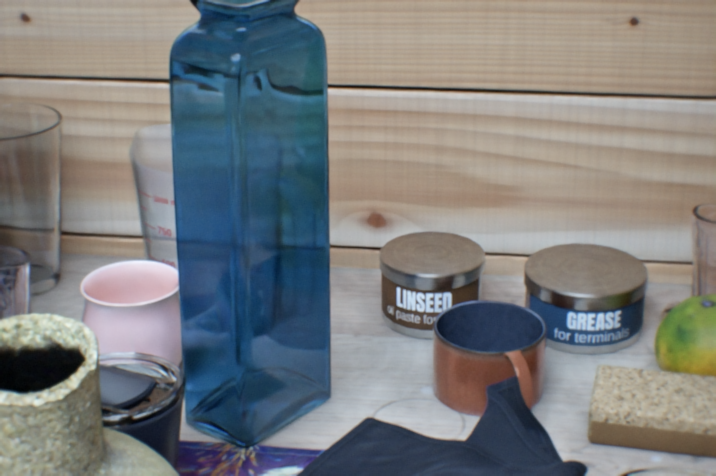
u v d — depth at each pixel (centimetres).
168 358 100.8
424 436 95.8
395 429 96.6
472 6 110.9
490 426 94.6
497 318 103.7
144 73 117.2
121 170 121.2
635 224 116.4
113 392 83.7
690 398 94.7
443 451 93.4
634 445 94.0
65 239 124.7
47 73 118.5
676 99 112.0
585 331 105.4
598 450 94.3
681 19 108.9
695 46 109.6
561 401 100.1
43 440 67.6
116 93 118.4
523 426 95.7
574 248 111.6
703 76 110.4
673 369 99.3
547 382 102.6
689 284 117.1
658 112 112.2
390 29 112.6
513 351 96.2
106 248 124.5
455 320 103.1
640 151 113.7
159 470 74.1
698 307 99.5
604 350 106.2
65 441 68.3
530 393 95.1
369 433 96.3
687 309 99.6
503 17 110.9
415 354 106.8
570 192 116.1
